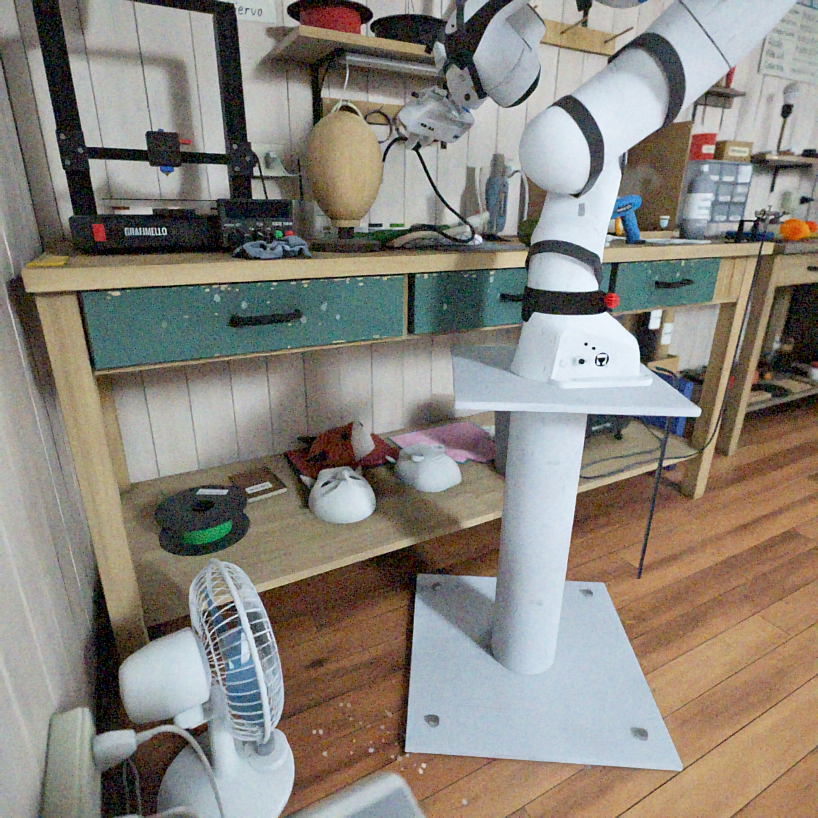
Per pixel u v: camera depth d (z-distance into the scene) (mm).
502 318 1096
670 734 949
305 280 878
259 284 845
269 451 1637
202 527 1137
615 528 1566
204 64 1250
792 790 859
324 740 933
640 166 1732
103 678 915
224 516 1178
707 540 1509
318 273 872
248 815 796
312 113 1395
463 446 1681
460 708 979
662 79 656
